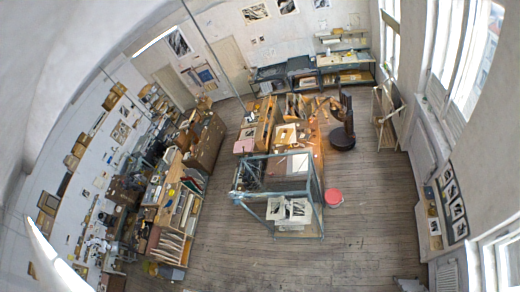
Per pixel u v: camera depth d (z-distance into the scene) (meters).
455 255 1.747
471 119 1.198
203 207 4.670
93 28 0.422
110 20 0.419
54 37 0.346
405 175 3.428
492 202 1.011
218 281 3.671
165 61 5.186
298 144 3.419
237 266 3.706
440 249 1.906
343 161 4.029
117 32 0.478
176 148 4.954
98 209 4.381
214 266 3.853
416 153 2.878
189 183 4.400
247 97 6.330
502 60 0.569
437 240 1.969
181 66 5.418
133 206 5.114
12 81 0.234
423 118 2.554
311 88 5.147
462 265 1.555
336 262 3.177
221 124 5.451
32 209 2.401
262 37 4.521
